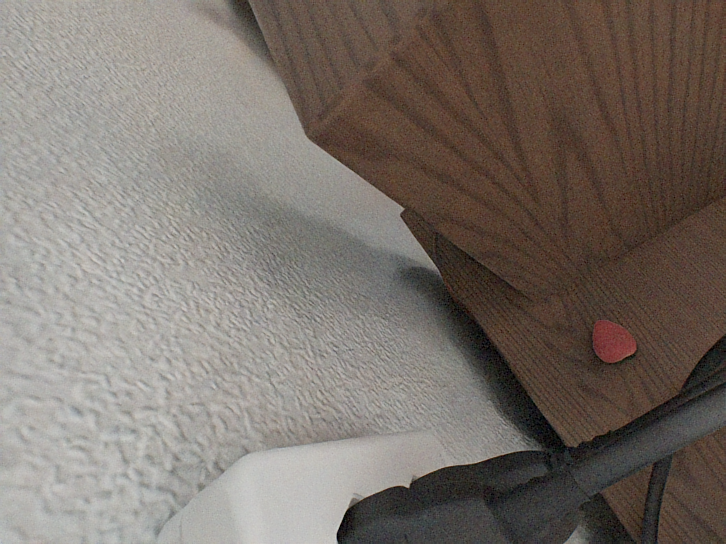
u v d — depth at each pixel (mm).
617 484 250
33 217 123
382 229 447
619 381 261
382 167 124
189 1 519
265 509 76
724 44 131
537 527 69
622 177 181
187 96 287
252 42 671
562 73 117
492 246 194
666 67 131
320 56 109
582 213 198
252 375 146
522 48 105
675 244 260
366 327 244
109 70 226
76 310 113
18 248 113
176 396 117
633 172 181
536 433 352
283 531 75
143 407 108
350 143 112
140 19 326
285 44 121
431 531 76
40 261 115
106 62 230
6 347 94
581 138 147
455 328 391
